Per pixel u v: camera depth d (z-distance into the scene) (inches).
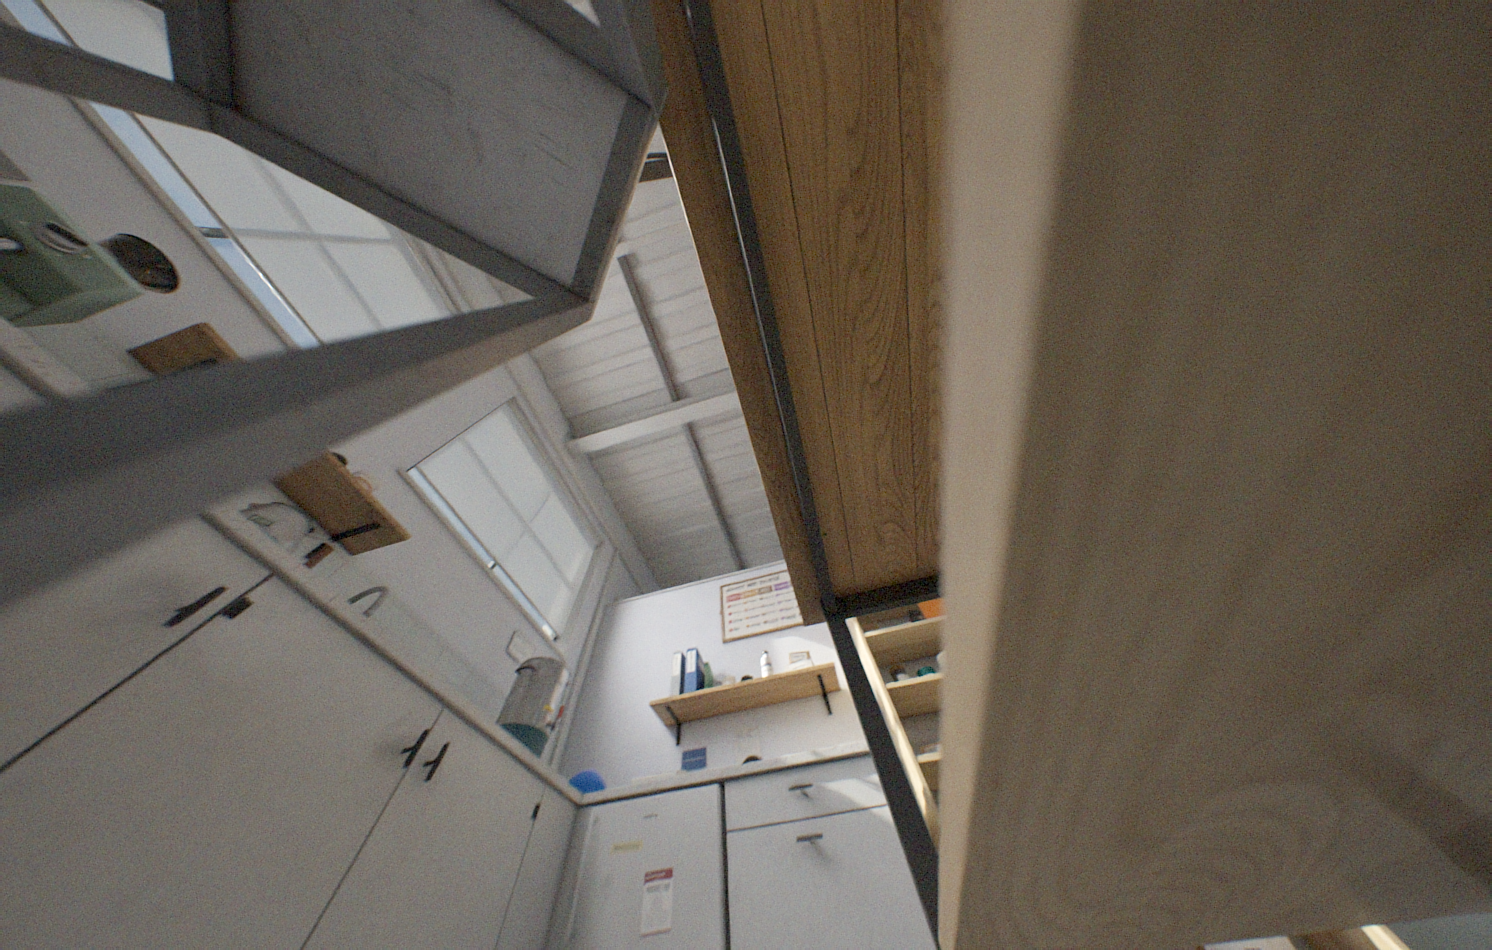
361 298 78.66
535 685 70.91
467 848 43.39
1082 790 7.12
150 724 25.50
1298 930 16.30
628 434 136.69
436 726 43.74
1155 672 5.09
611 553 151.86
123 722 24.56
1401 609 4.60
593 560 141.00
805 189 21.65
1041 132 2.22
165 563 27.96
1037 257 2.49
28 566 3.83
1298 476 3.47
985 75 2.49
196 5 15.19
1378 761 7.02
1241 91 2.07
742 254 22.55
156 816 24.79
